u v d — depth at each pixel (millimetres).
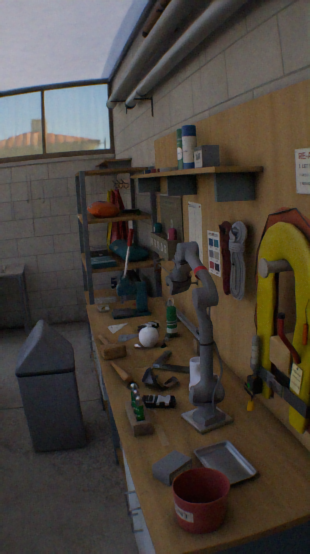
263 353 1202
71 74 4128
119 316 2559
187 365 1869
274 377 1125
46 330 2513
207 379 1354
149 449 1252
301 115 1049
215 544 823
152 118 2840
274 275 1124
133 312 2584
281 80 1150
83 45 3174
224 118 1573
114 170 2867
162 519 928
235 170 1299
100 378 2366
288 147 1146
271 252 1103
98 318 2591
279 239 1051
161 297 2984
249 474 1081
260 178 1351
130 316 2579
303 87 1011
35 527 1781
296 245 973
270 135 1240
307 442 1163
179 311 2367
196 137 1927
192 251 1430
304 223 962
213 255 1884
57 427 2465
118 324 2466
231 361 1779
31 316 4978
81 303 5101
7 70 3518
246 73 1367
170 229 2356
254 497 982
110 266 3044
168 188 1981
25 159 4627
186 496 967
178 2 1586
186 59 1974
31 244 4813
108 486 2156
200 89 1845
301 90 1023
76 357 4046
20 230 4749
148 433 1339
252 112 1333
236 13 1342
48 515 1886
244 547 864
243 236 1439
